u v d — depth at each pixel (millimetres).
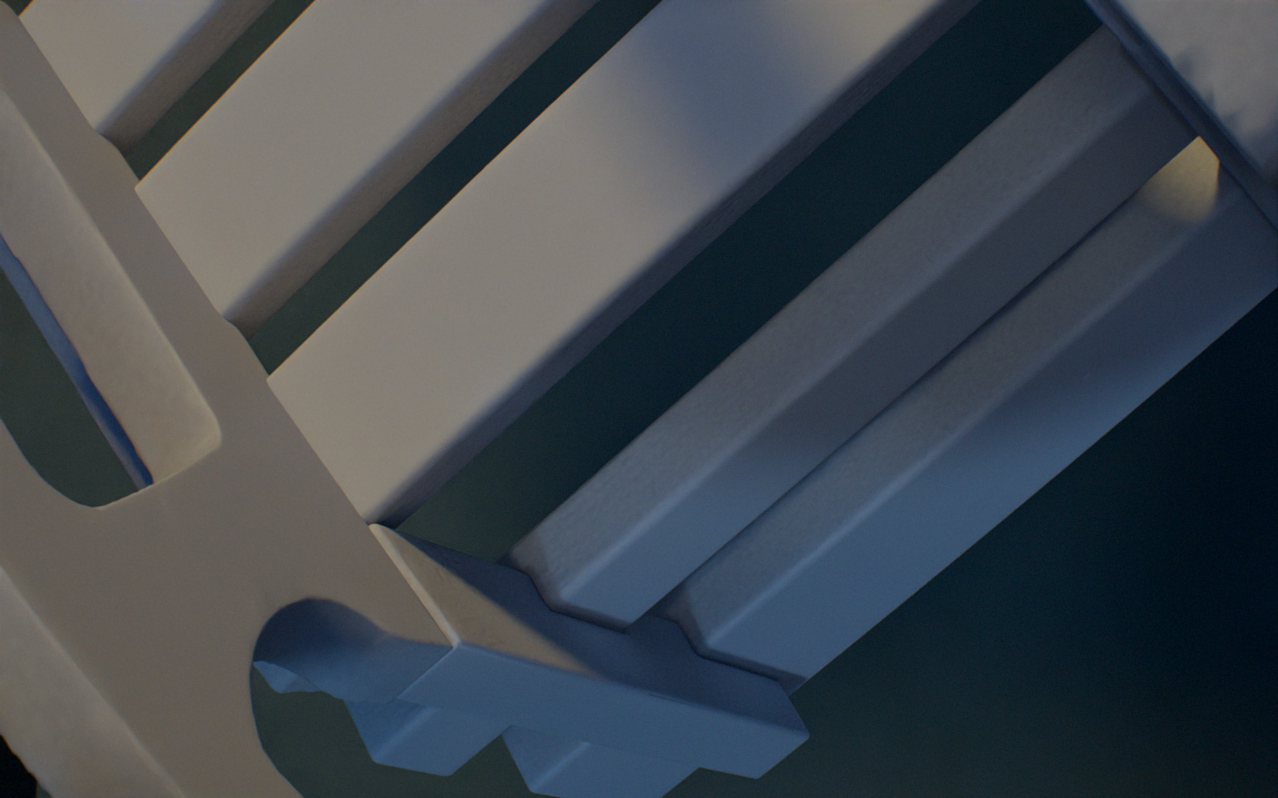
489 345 118
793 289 281
